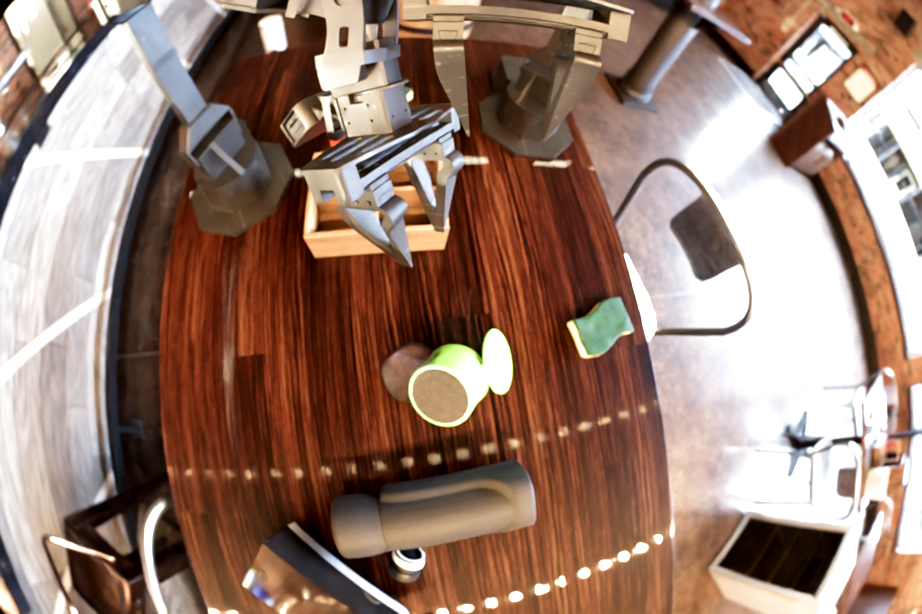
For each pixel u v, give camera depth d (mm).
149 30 160
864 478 877
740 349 1758
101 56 553
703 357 1672
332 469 417
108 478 778
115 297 945
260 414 414
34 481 314
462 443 462
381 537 334
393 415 454
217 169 398
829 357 2060
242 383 419
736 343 1762
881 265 2147
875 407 1033
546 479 469
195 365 407
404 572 357
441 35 163
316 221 471
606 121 2032
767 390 1738
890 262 2024
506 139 612
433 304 508
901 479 1434
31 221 435
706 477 1484
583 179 635
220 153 375
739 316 1827
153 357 1114
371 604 304
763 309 1913
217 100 532
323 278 485
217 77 1572
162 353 396
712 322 1753
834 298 2342
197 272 442
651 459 508
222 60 1622
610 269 588
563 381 515
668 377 1588
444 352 426
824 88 2257
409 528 344
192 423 383
